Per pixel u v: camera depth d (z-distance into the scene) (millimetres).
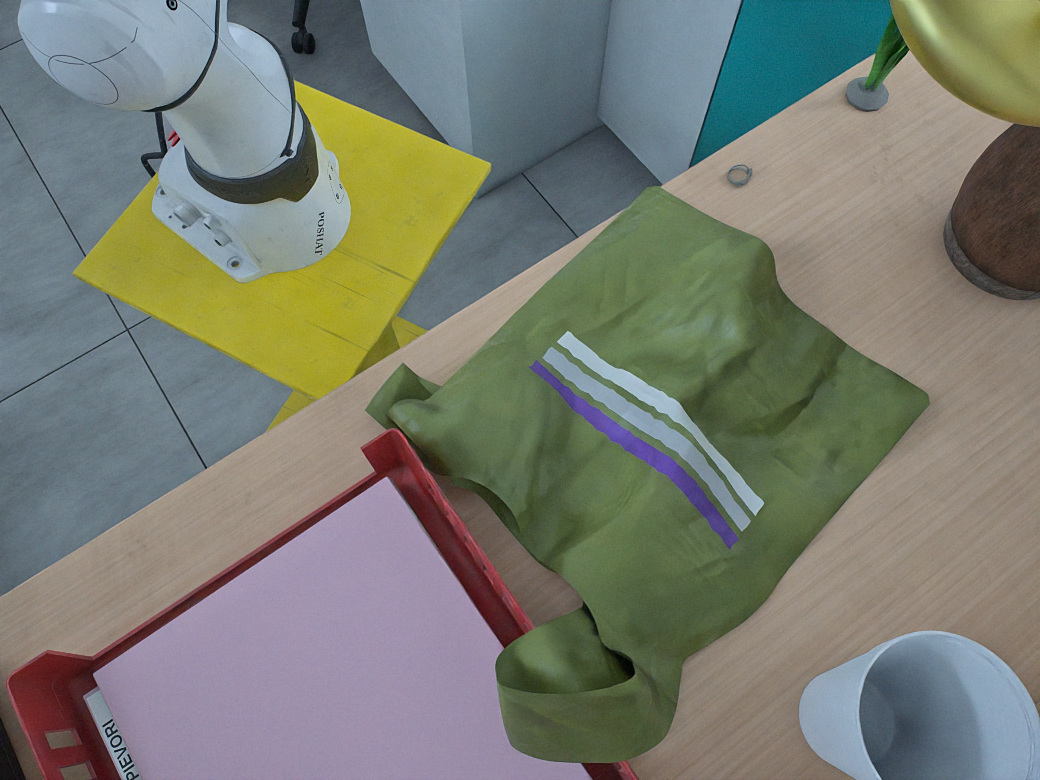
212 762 485
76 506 1499
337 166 873
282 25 1969
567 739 451
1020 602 547
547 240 1717
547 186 1772
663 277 629
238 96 613
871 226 667
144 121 1856
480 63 1407
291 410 1556
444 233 844
